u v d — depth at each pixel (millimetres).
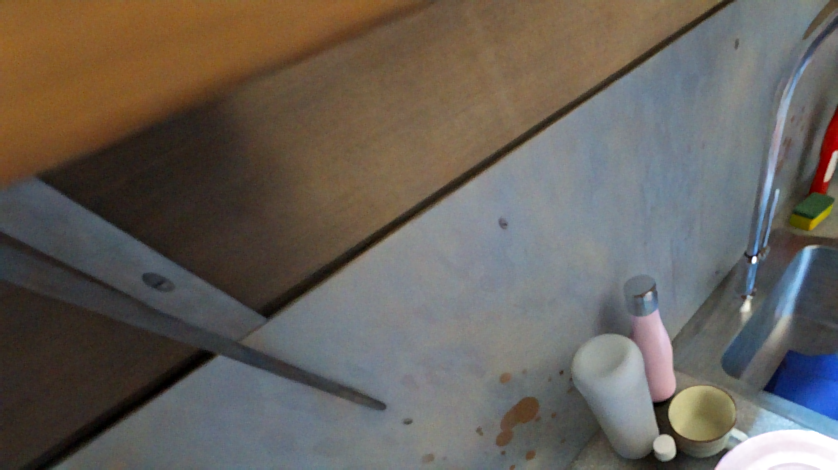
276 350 171
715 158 416
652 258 411
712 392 444
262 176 142
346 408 211
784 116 376
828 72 572
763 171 428
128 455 148
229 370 161
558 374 371
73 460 137
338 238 171
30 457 130
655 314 362
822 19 301
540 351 330
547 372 354
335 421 210
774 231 690
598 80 244
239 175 138
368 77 153
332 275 175
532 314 298
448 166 195
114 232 121
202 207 134
